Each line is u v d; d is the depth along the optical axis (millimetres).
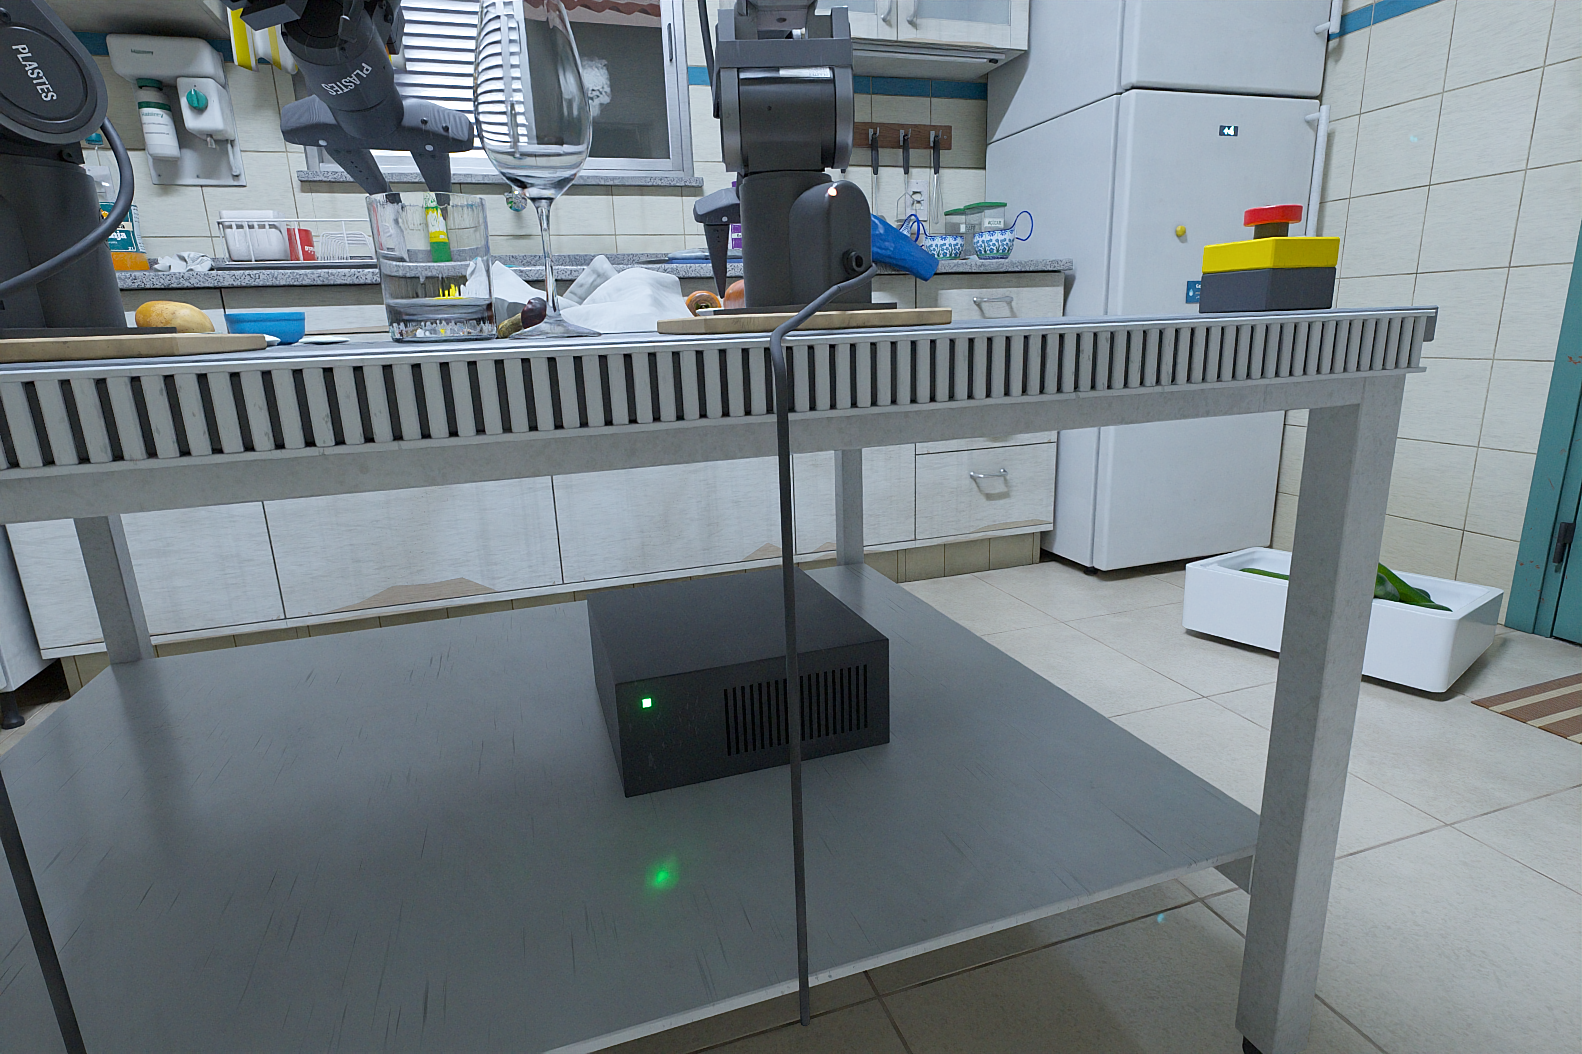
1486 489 1894
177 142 1932
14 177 396
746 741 937
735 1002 633
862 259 515
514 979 658
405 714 1128
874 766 952
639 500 2005
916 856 790
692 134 2338
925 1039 864
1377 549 684
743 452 489
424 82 2156
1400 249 2017
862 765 955
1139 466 2218
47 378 342
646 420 426
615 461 466
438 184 712
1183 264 2118
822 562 2264
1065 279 2276
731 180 2400
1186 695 1609
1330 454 671
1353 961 945
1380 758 1362
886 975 950
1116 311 2099
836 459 1715
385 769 986
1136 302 2099
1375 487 667
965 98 2565
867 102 2472
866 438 512
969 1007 902
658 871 782
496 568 1936
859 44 2163
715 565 2107
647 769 905
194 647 1828
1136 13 1928
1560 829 1164
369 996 646
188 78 1871
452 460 438
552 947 691
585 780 945
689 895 748
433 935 710
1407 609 1547
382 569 1857
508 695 1175
